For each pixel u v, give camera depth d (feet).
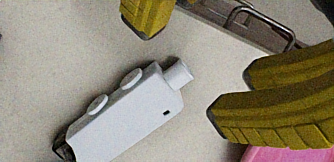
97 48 0.933
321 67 0.440
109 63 0.953
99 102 0.937
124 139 0.949
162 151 1.080
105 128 0.931
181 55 0.961
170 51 0.954
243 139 0.501
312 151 1.102
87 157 0.963
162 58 0.960
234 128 0.501
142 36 0.529
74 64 0.945
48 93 0.972
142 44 0.940
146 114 0.924
